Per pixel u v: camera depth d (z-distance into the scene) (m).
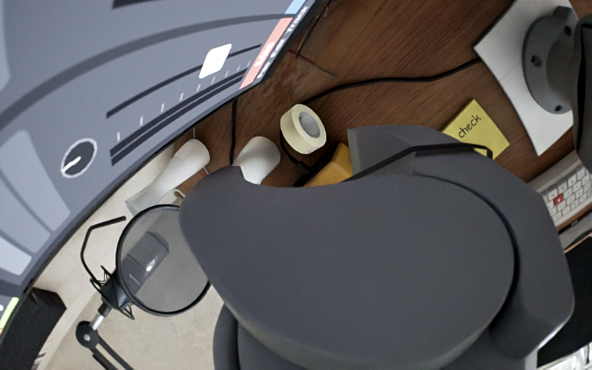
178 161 0.351
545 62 0.097
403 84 0.213
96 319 0.212
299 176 0.351
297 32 0.111
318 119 0.277
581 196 0.123
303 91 0.266
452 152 0.053
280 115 0.299
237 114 0.326
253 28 0.066
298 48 0.235
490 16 0.124
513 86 0.145
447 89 0.193
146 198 0.296
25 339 0.112
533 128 0.151
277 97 0.284
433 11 0.153
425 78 0.195
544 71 0.102
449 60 0.175
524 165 0.185
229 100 0.106
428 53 0.181
